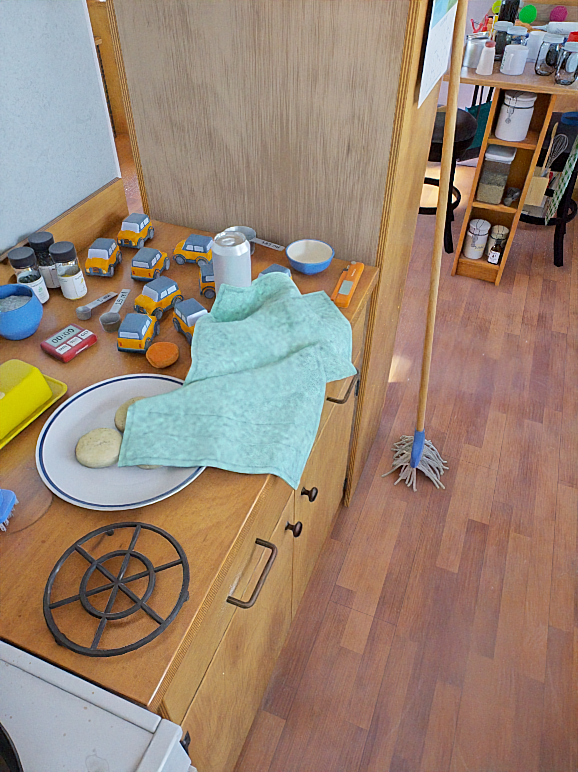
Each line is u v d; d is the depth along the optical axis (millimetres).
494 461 1976
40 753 544
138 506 727
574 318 2585
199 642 726
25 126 1022
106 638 628
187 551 706
